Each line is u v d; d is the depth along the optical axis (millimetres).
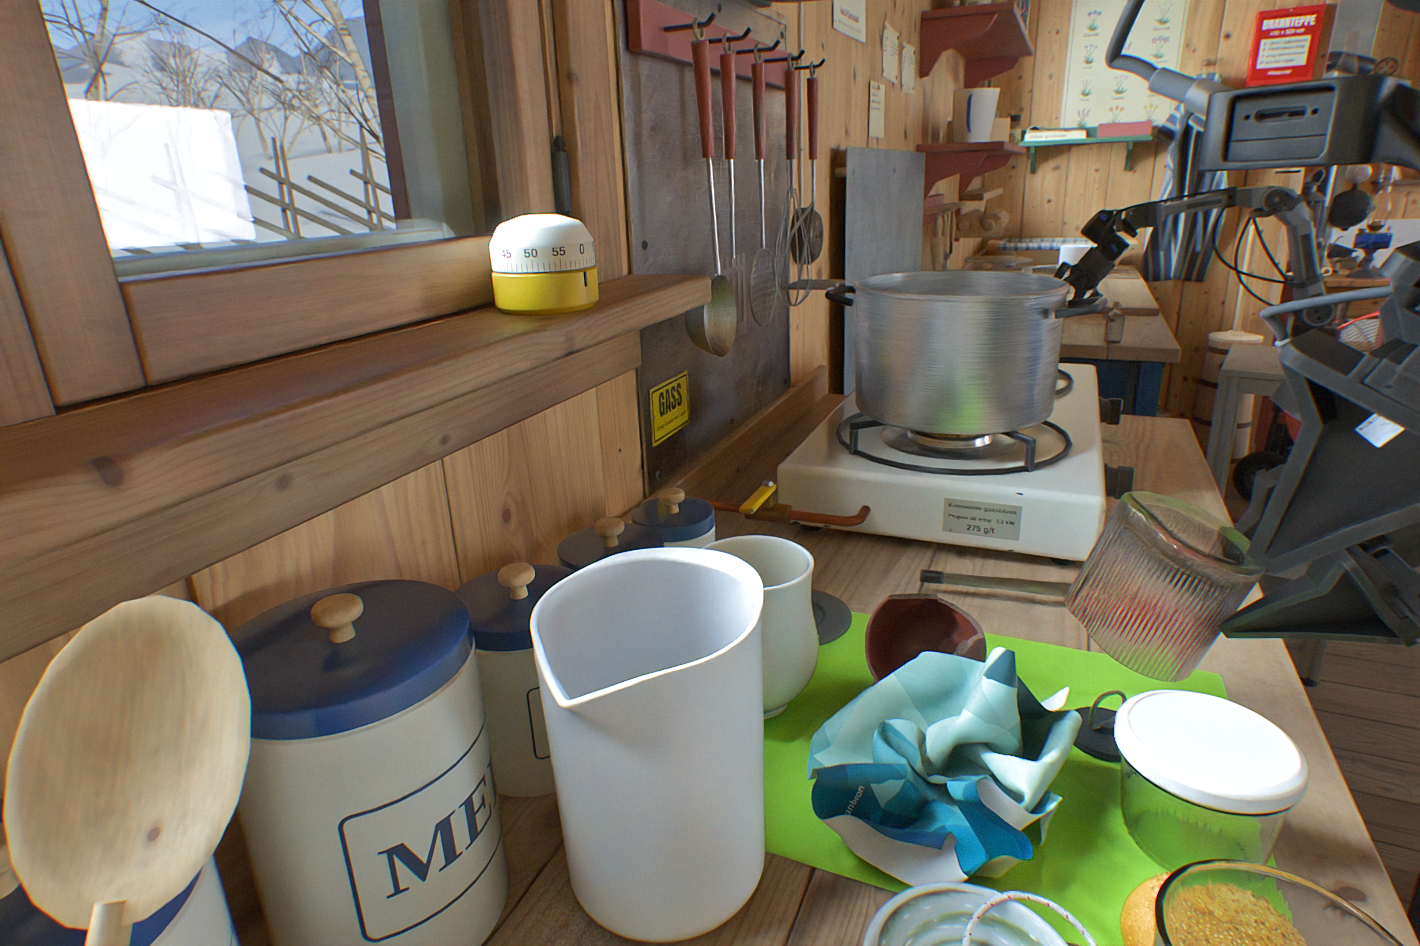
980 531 774
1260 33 3087
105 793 198
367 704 334
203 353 394
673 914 385
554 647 411
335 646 371
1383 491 242
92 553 341
